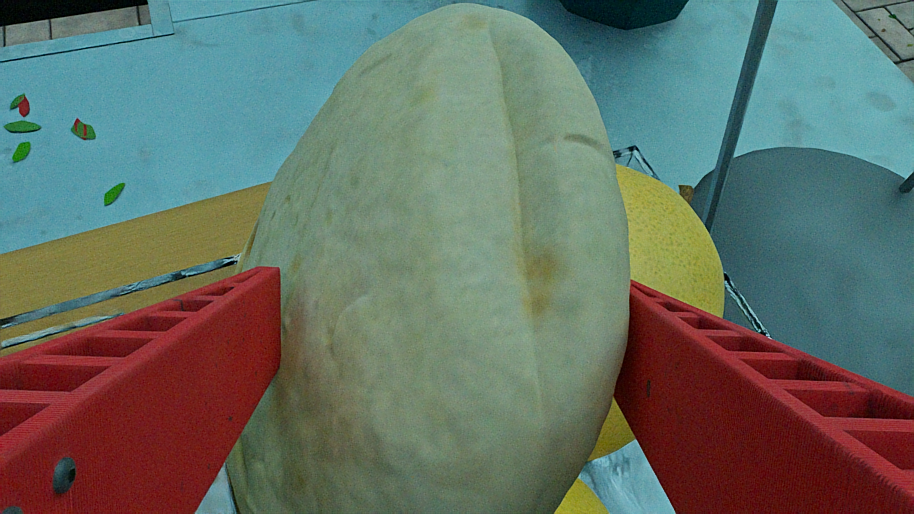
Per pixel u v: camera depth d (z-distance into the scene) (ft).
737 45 1.449
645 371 0.316
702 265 0.573
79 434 0.172
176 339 0.236
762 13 0.757
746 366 0.226
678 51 1.426
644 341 0.319
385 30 1.405
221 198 1.146
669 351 0.285
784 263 1.106
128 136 1.208
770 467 0.196
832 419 0.184
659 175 1.236
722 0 1.531
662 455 0.289
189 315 0.271
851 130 1.330
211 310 0.276
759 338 0.264
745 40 1.460
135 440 0.205
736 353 0.245
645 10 1.411
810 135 1.316
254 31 1.378
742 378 0.217
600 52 1.409
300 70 1.325
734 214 1.155
